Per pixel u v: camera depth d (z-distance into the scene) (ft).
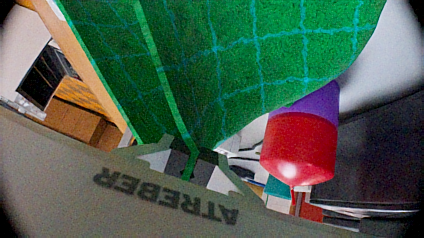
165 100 0.403
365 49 0.476
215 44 0.346
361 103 0.679
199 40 0.319
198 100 0.319
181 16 0.284
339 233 0.167
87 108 16.726
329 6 0.314
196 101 0.311
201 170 0.279
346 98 0.683
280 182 2.043
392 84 0.545
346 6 0.301
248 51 0.374
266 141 0.615
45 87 7.273
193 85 0.305
